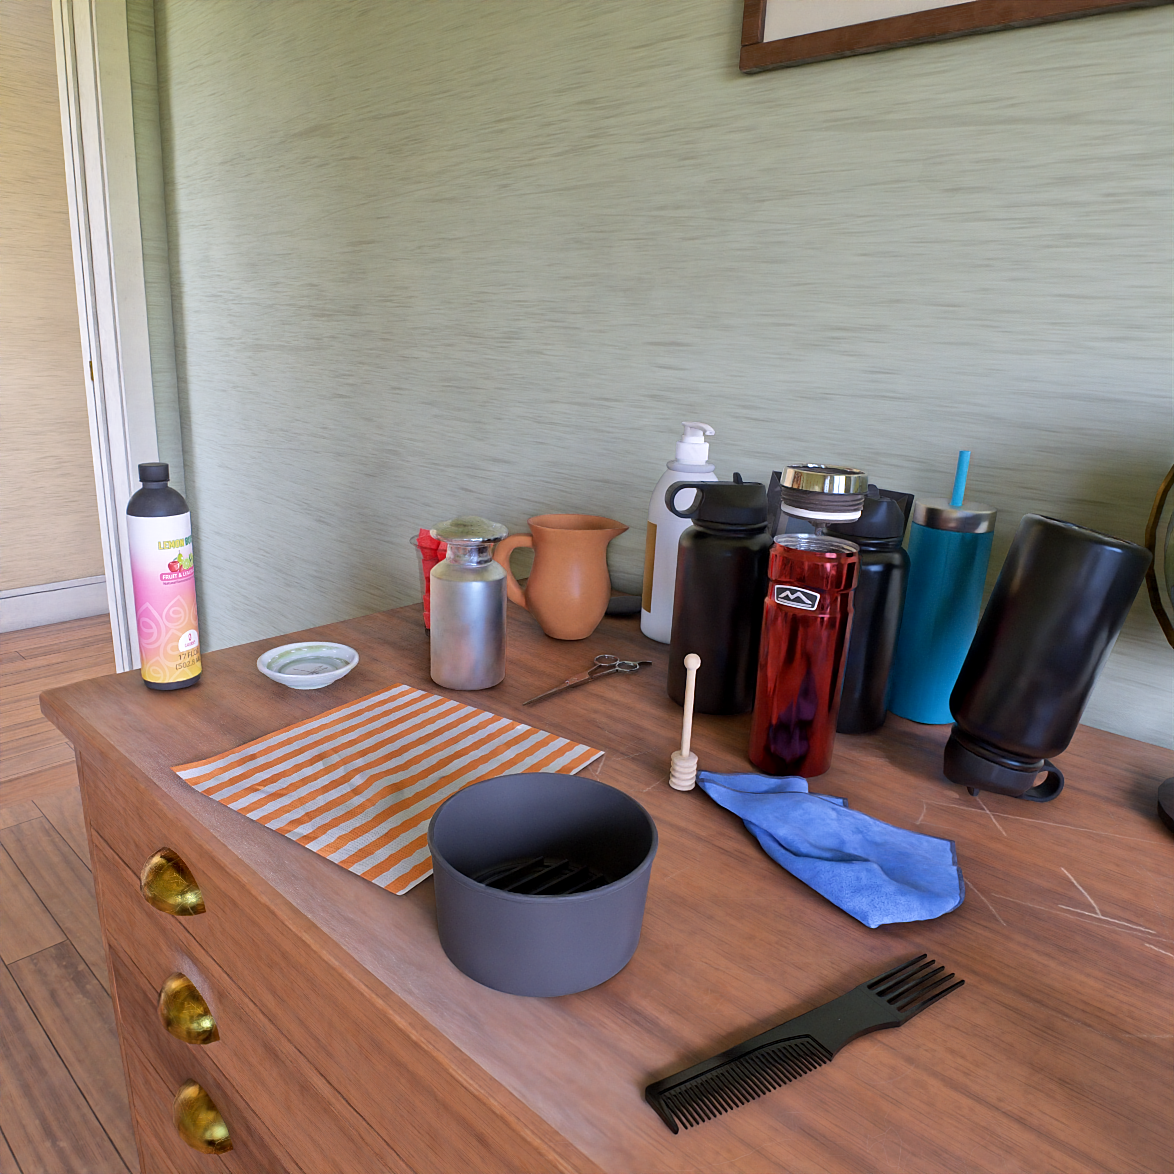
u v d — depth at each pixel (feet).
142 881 2.108
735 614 2.493
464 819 1.670
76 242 6.544
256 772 2.106
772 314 3.230
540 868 1.745
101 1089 4.123
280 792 2.023
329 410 5.375
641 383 3.702
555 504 4.183
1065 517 2.675
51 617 10.570
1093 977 1.539
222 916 1.989
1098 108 2.413
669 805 2.078
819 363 3.139
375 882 1.706
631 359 3.715
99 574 10.951
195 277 6.282
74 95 6.058
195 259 6.235
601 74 3.550
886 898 1.659
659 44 3.340
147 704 2.475
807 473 2.024
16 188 9.317
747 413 3.379
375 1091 1.616
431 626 2.692
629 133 3.511
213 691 2.591
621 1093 1.255
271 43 5.115
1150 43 2.299
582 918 1.381
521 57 3.822
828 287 3.063
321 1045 1.745
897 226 2.860
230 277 5.930
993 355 2.732
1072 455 2.630
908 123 2.774
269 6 5.064
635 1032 1.373
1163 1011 1.458
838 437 3.141
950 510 2.438
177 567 2.482
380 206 4.682
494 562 2.689
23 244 9.496
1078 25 2.405
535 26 3.737
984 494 2.830
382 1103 1.606
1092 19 2.379
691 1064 1.314
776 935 1.624
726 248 3.309
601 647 3.153
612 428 3.856
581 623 3.133
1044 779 2.297
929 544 2.495
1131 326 2.461
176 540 2.462
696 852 1.886
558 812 1.759
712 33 3.180
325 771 2.133
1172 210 2.341
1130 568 1.867
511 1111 1.215
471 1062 1.297
